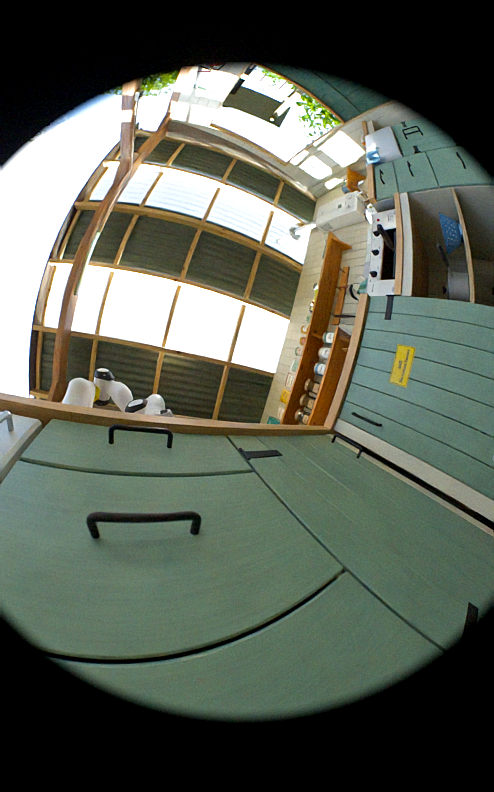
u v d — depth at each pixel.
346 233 1.281
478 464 0.243
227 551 0.173
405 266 0.478
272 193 1.555
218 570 0.145
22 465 0.143
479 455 0.247
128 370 1.660
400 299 0.519
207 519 0.216
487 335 0.241
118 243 1.249
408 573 0.125
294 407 1.578
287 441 0.563
